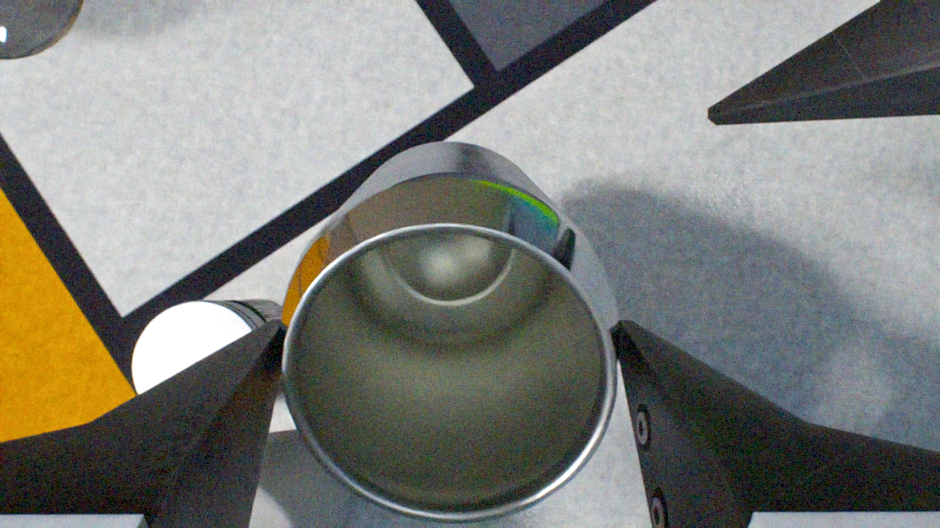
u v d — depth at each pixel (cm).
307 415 11.7
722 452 8.7
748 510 7.8
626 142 31.3
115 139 30.3
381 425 15.9
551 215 12.2
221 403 9.9
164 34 30.7
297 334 11.2
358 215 11.9
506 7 31.5
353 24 31.1
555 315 19.1
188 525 8.5
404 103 31.0
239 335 23.1
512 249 22.5
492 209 11.6
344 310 19.3
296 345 11.3
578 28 31.6
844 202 31.6
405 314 22.6
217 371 10.9
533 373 17.8
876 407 31.0
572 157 31.2
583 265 11.9
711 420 9.5
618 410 30.5
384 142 30.8
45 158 30.1
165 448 8.7
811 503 7.9
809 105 13.5
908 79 11.9
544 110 31.3
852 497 8.0
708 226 31.2
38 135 30.1
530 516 30.0
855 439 9.1
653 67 31.7
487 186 12.0
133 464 8.3
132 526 7.2
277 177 30.5
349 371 17.0
